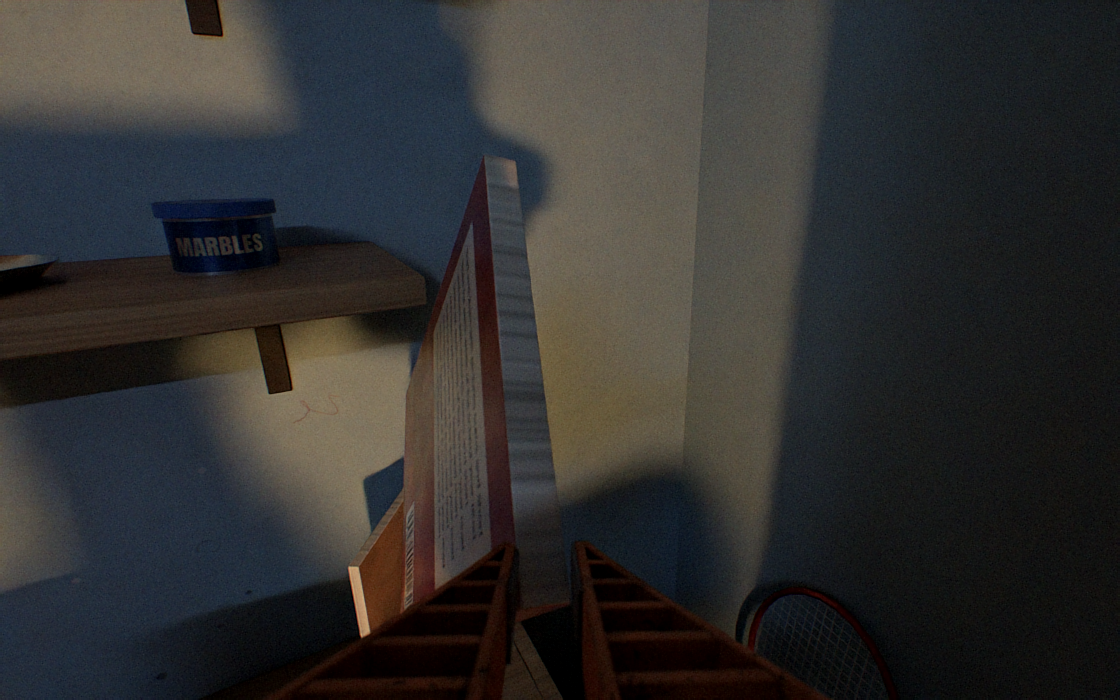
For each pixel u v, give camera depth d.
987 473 0.434
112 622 0.477
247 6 0.410
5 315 0.242
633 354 0.698
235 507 0.503
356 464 0.551
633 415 0.727
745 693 0.077
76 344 0.252
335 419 0.528
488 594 0.115
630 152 0.614
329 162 0.466
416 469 0.319
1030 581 0.420
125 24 0.379
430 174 0.510
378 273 0.332
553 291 0.612
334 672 0.081
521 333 0.181
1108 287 0.352
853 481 0.546
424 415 0.309
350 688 0.075
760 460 0.658
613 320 0.667
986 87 0.393
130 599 0.480
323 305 0.301
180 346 0.447
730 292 0.657
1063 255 0.369
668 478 0.797
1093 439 0.371
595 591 0.112
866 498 0.536
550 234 0.591
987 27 0.386
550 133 0.559
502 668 0.103
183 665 0.518
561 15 0.532
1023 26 0.368
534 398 0.169
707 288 0.692
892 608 0.531
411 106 0.486
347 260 0.384
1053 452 0.393
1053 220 0.371
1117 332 0.351
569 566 0.743
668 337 0.721
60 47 0.366
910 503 0.496
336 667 0.081
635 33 0.577
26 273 0.292
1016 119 0.380
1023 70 0.372
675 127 0.636
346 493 0.554
